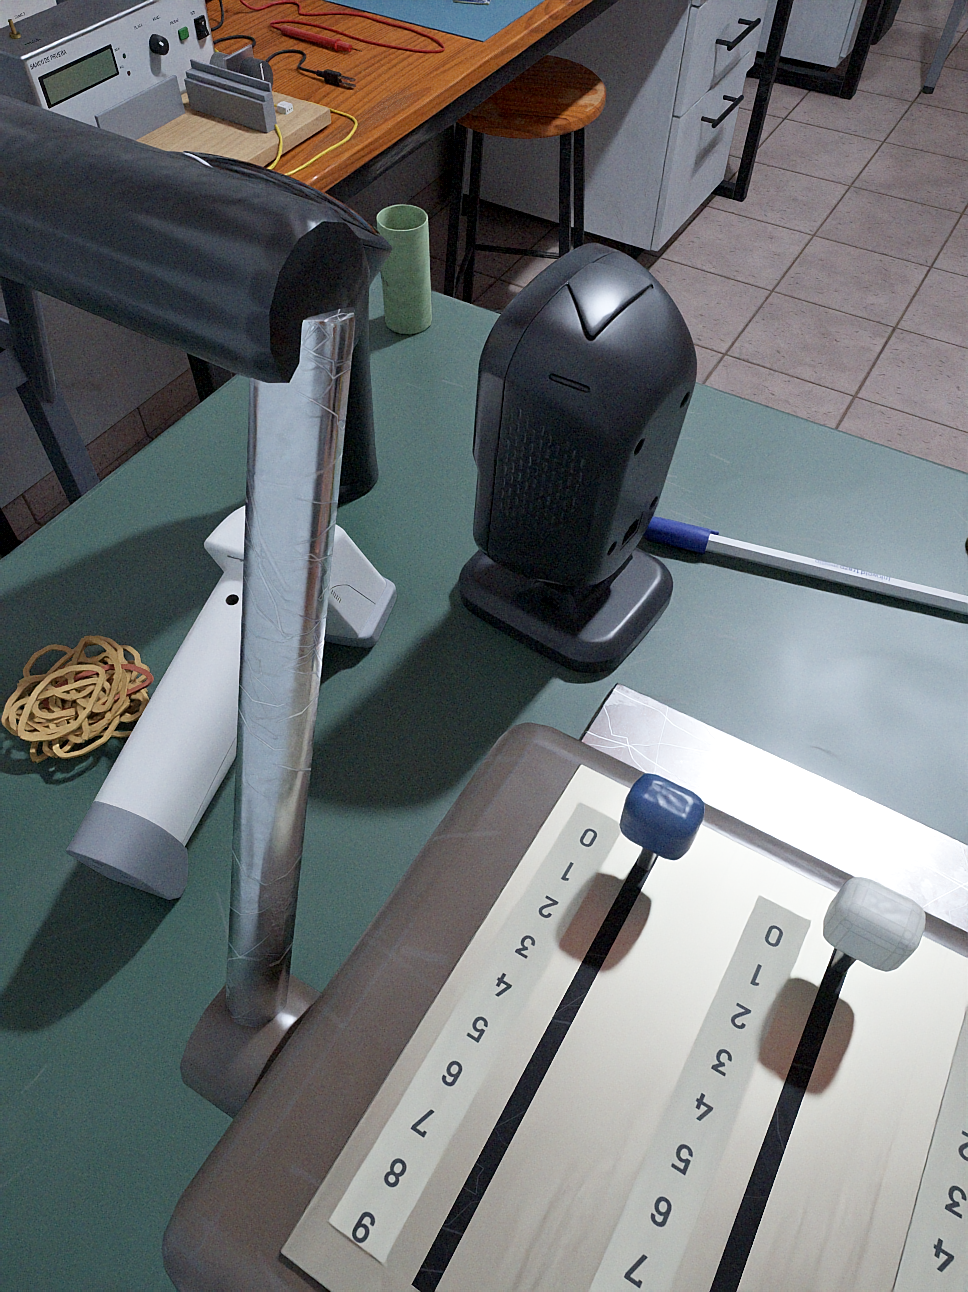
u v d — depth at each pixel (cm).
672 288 230.9
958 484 47.5
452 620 41.8
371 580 39.4
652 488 36.7
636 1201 17.4
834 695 39.4
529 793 22.8
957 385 207.6
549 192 233.5
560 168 170.2
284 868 18.1
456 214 179.6
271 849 17.6
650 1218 17.3
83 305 13.3
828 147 275.7
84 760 37.2
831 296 228.9
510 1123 18.2
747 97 295.8
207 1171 18.1
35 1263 27.2
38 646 40.7
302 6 131.8
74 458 84.3
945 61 311.3
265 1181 17.7
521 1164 17.8
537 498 34.0
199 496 46.6
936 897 30.8
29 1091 29.9
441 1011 19.5
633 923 20.7
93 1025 31.1
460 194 176.8
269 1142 18.1
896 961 18.1
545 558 36.3
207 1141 29.0
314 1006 20.1
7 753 37.4
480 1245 17.0
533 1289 16.6
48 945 32.7
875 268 236.5
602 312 30.3
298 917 33.3
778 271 235.7
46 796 36.2
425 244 51.5
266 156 102.8
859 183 262.7
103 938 32.9
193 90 105.7
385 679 39.8
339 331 12.2
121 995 31.7
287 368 12.2
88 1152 28.8
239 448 48.8
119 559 43.9
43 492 178.1
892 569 43.9
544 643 39.9
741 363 212.4
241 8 131.0
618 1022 19.4
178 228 11.7
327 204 35.5
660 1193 17.5
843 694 39.5
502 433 32.6
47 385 77.9
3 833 35.3
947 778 37.0
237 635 32.7
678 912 20.8
